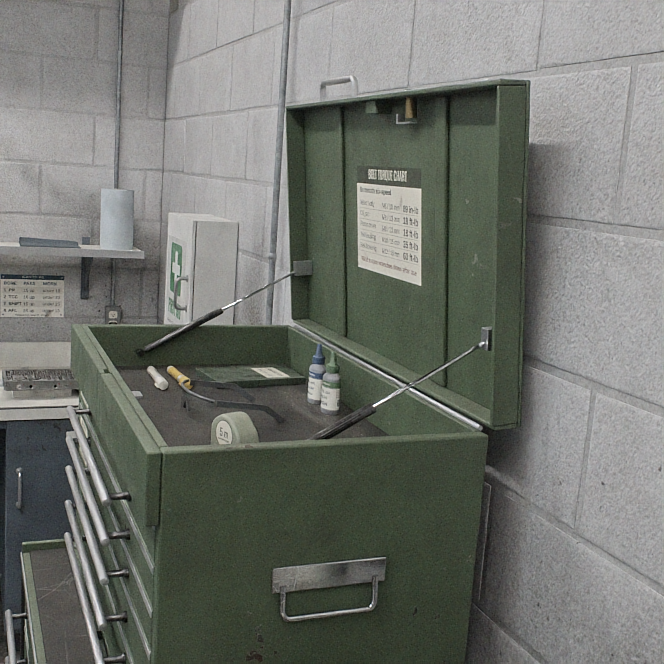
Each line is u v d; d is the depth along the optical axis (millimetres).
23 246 3310
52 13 3402
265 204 2422
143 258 3452
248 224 2559
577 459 1181
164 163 3644
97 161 3566
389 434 1491
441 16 1520
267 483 1115
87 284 3624
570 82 1194
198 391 1679
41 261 3557
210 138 2958
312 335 1857
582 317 1170
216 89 2886
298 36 2171
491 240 1259
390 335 1603
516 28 1312
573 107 1188
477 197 1283
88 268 3505
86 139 3534
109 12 3478
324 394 1583
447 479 1215
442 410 1342
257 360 1954
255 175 2495
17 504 3059
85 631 1572
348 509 1165
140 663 1188
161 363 1875
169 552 1083
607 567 1124
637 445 1074
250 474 1104
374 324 1664
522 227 1186
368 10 1794
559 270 1215
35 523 3101
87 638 1550
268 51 2389
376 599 1192
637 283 1075
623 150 1102
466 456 1219
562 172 1210
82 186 3561
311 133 1874
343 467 1151
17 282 3535
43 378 3152
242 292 2612
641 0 1069
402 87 1657
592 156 1152
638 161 1074
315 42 2067
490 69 1377
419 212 1453
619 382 1104
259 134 2460
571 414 1192
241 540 1116
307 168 1916
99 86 3515
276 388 1746
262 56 2438
